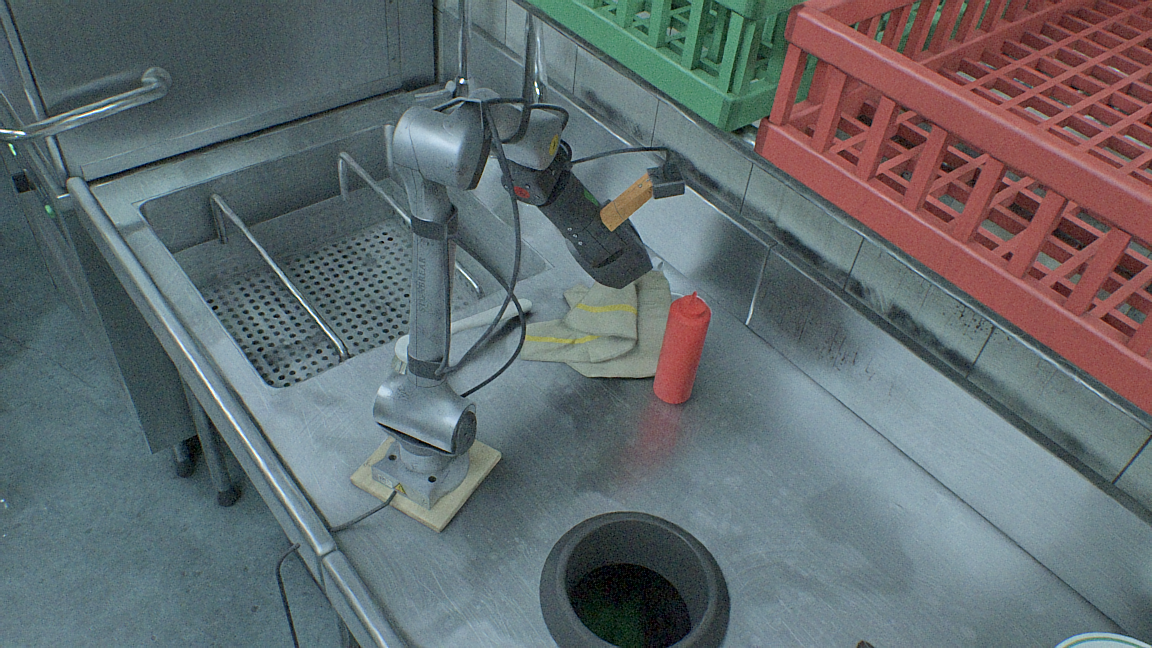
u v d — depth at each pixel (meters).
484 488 1.163
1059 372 1.056
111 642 1.855
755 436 1.267
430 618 1.031
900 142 0.625
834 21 0.511
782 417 1.297
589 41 0.675
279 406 1.229
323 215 1.748
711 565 1.079
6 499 2.066
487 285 1.647
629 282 1.312
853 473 1.236
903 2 0.580
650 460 1.220
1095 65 0.698
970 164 0.578
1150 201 0.411
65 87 1.417
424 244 0.930
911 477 1.240
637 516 1.119
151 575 1.967
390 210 1.852
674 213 1.455
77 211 1.500
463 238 1.697
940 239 0.504
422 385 1.041
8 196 2.824
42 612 1.886
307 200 1.729
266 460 1.122
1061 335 0.470
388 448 1.168
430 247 0.930
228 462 2.193
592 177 1.592
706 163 1.384
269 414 1.217
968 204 0.484
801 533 1.158
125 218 1.476
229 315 1.622
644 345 1.318
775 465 1.233
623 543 1.140
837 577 1.117
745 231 1.343
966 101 0.461
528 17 1.376
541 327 1.371
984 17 0.689
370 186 1.616
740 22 0.558
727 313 1.444
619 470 1.204
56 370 2.348
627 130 1.501
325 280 1.733
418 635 1.015
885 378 1.241
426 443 1.109
